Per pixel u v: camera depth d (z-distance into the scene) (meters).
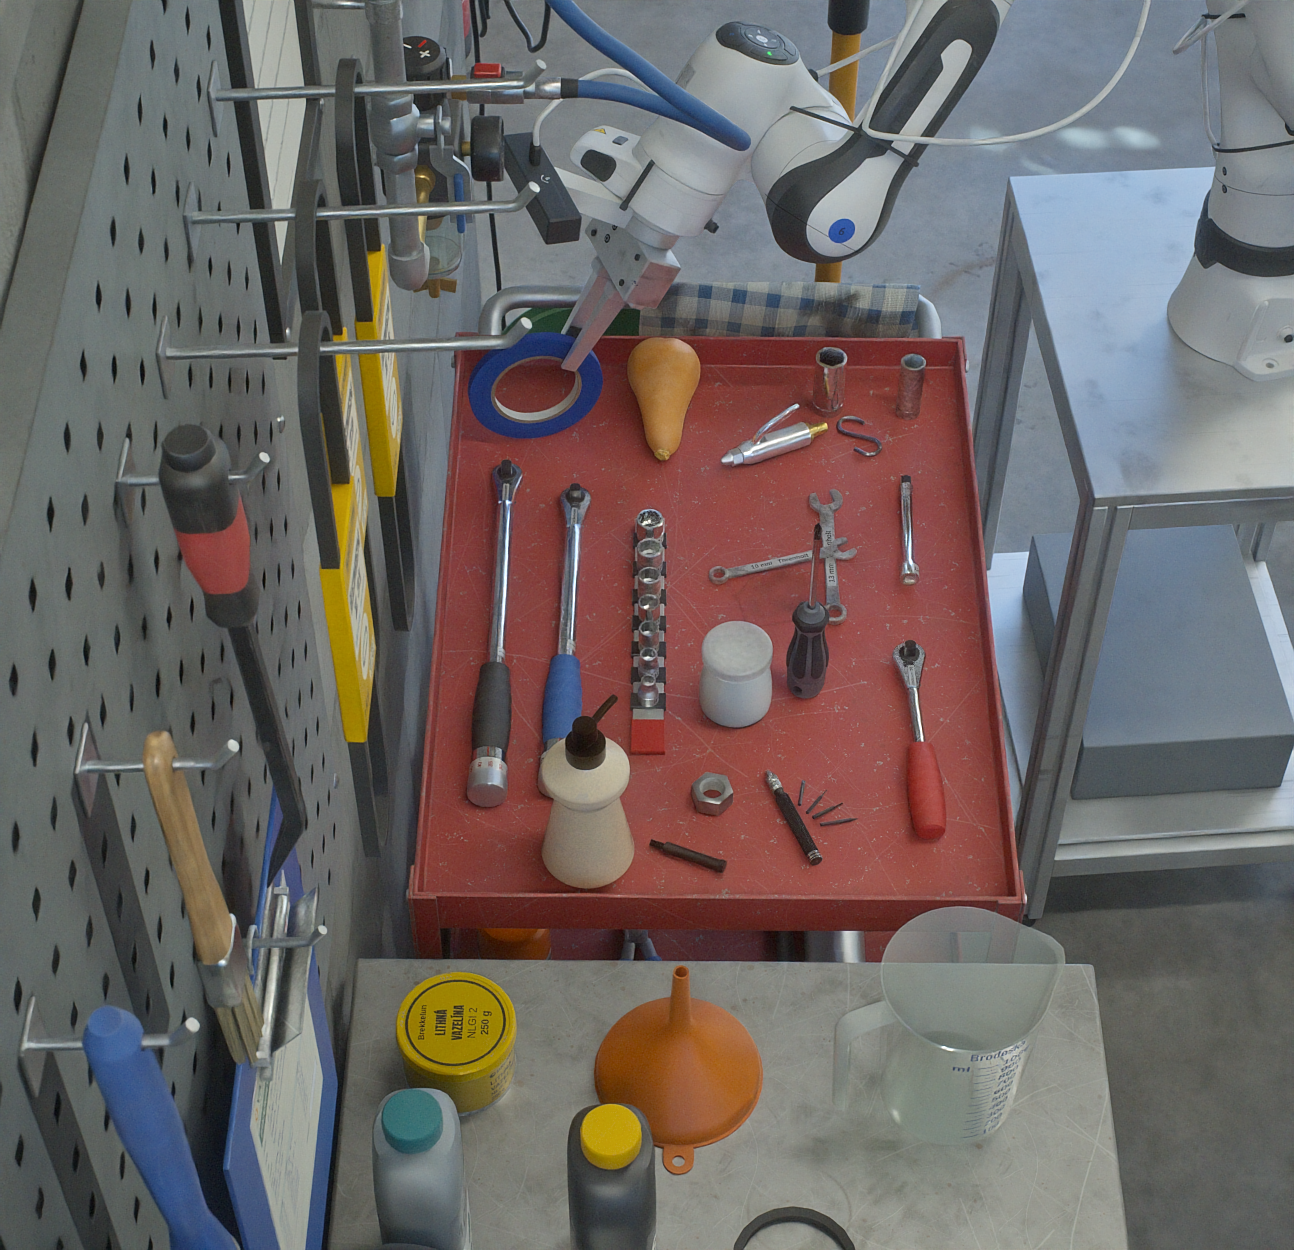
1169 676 2.869
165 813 0.943
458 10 2.964
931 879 2.003
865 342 2.362
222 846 1.246
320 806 1.612
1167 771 2.850
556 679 2.097
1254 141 2.341
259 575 1.356
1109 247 2.604
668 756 2.082
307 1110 1.379
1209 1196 2.721
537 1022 1.863
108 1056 0.850
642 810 2.046
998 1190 1.776
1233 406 2.453
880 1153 1.795
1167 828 2.854
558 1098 1.822
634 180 2.121
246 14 1.374
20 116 0.934
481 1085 1.789
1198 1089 2.807
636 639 2.159
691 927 1.981
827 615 2.055
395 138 1.696
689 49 4.034
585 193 2.110
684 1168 1.783
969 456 2.266
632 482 2.285
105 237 0.971
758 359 2.379
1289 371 2.476
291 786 1.158
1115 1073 2.819
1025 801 2.786
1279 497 2.399
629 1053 1.803
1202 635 2.909
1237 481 2.387
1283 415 2.445
